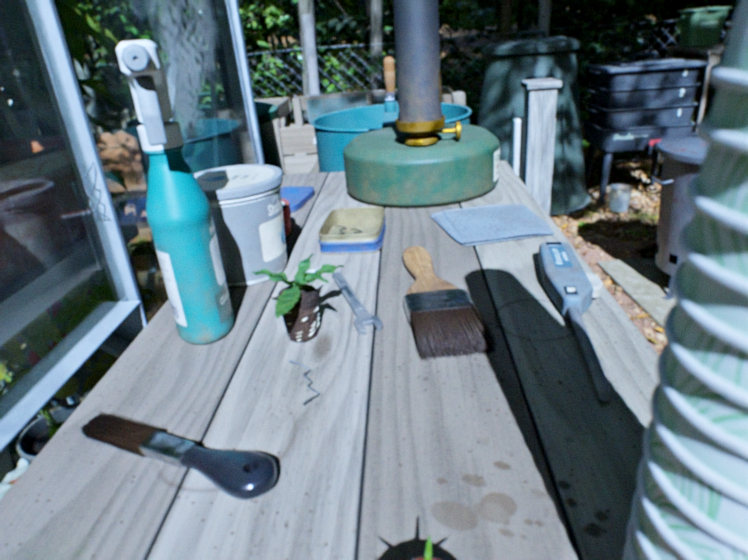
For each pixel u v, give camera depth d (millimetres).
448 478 319
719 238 144
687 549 175
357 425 368
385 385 407
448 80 4015
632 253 2528
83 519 312
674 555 183
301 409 388
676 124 3004
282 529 295
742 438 149
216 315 475
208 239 455
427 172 759
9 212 512
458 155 761
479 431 354
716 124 142
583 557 267
